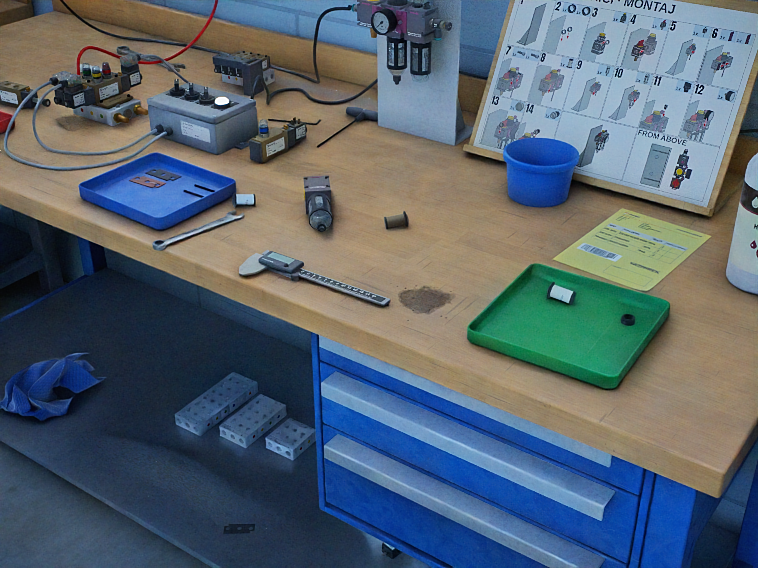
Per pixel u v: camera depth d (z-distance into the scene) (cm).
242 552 192.4
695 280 139.8
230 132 178.5
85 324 261.1
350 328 131.2
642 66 161.4
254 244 149.6
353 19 203.9
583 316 131.3
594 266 143.1
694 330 129.1
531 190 157.9
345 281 140.2
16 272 290.9
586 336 127.3
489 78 175.5
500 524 134.1
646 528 123.2
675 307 133.8
